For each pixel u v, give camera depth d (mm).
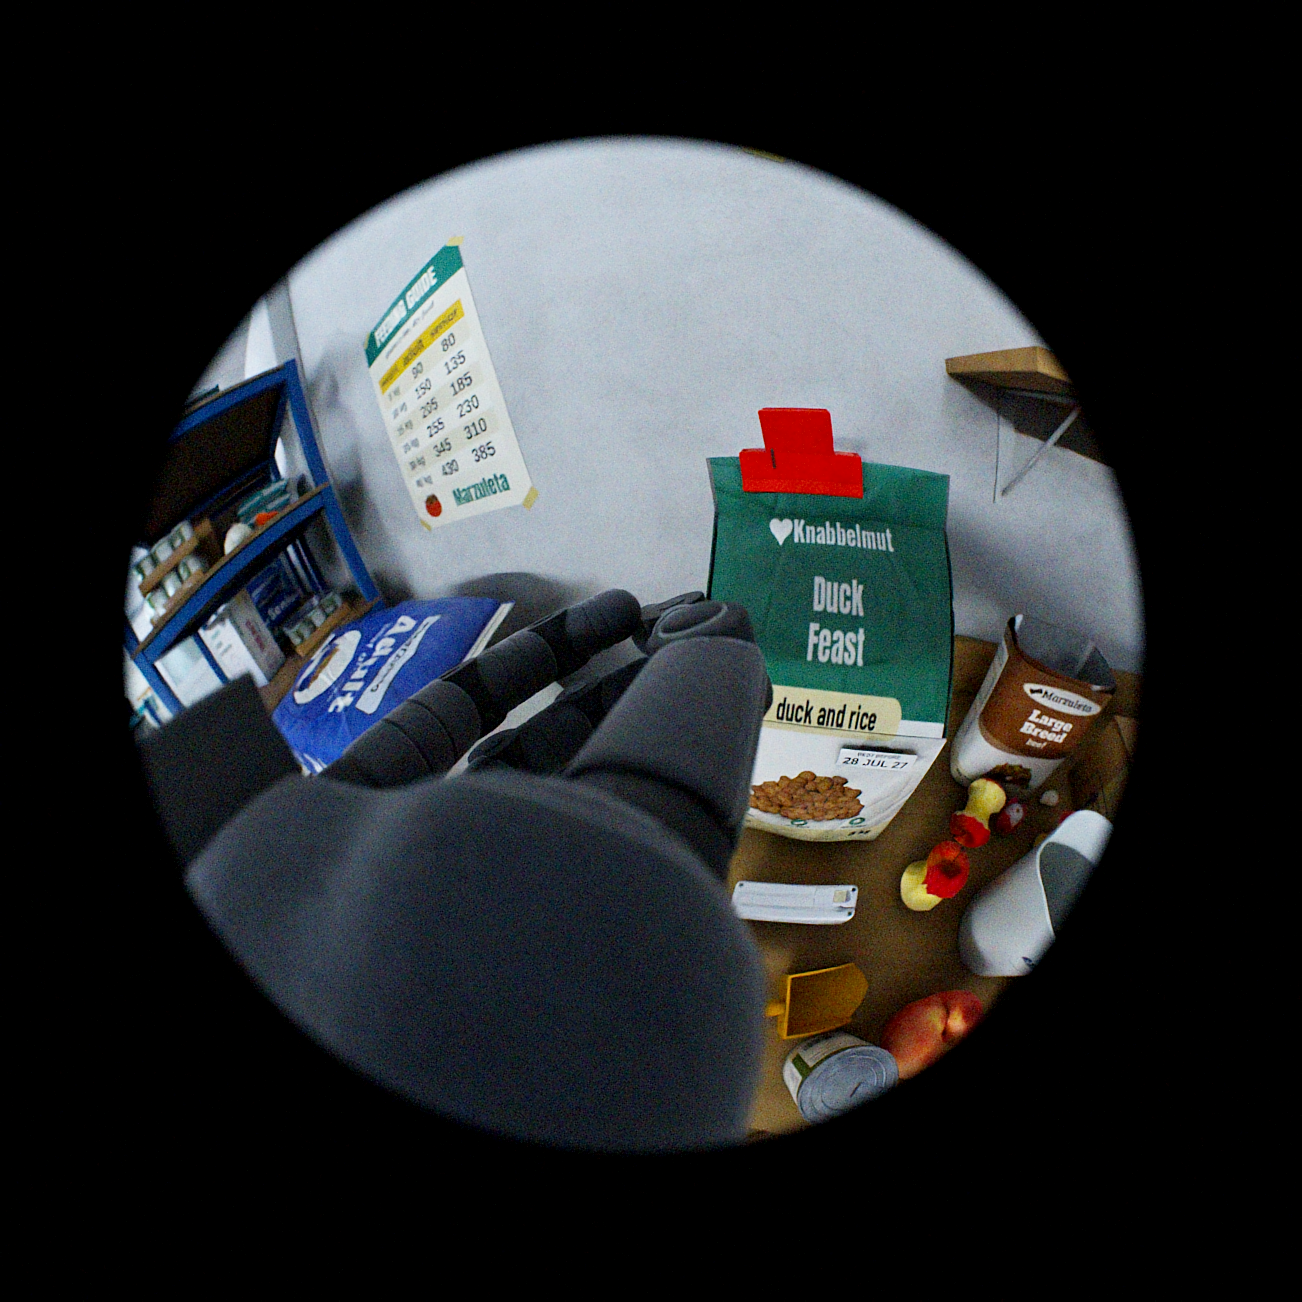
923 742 181
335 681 432
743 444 369
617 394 388
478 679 115
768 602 239
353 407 591
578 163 117
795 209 119
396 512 792
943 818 260
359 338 422
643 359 340
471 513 657
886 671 197
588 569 618
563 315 322
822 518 232
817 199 97
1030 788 193
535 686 127
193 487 412
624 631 139
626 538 541
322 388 583
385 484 737
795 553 236
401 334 397
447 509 683
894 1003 131
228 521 1005
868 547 211
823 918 214
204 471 413
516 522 622
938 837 247
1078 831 84
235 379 708
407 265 270
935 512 180
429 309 346
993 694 220
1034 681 162
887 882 239
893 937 189
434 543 792
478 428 508
